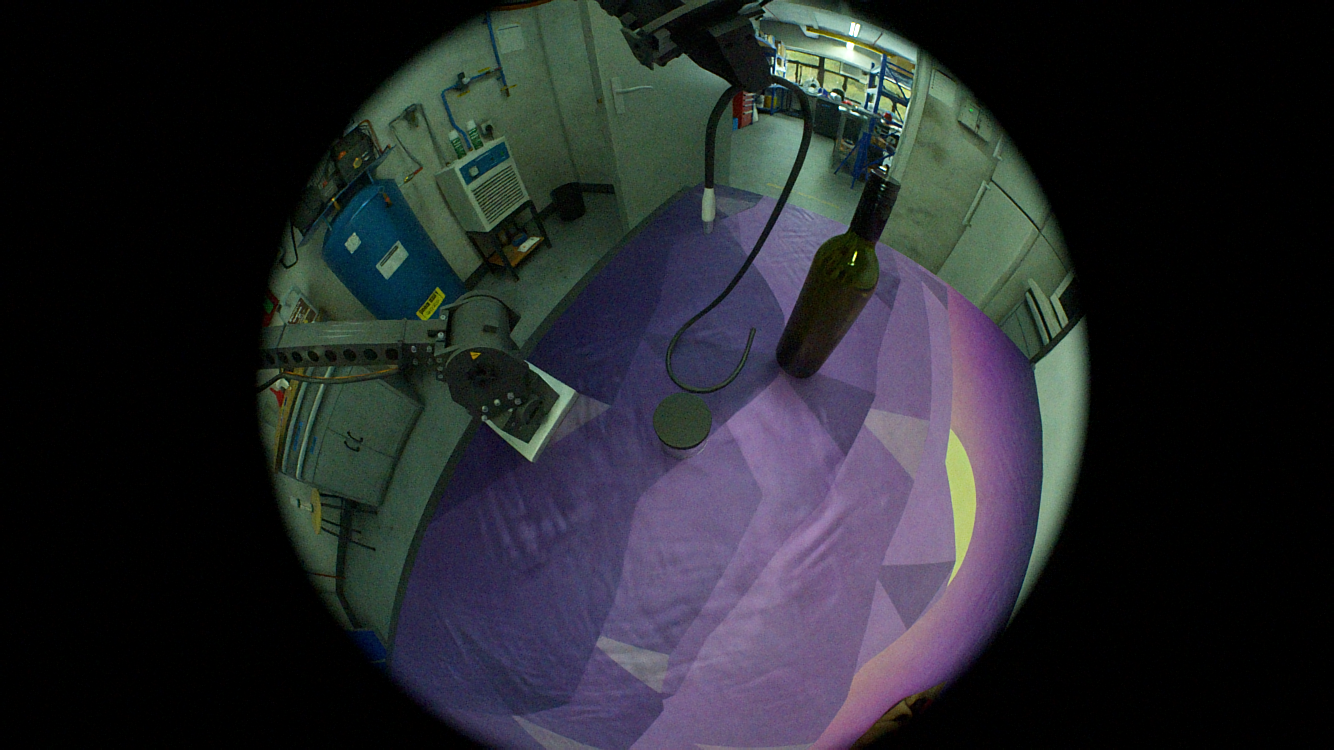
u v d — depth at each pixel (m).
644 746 0.125
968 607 0.147
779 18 1.590
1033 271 0.326
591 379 0.402
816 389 0.372
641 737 0.139
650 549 0.294
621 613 0.255
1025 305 0.394
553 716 0.150
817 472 0.321
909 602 0.204
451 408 1.206
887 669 0.147
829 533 0.282
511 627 0.234
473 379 0.223
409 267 0.760
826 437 0.340
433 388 1.275
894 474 0.303
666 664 0.217
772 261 0.495
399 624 0.181
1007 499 0.219
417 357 0.189
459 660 0.180
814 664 0.191
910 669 0.127
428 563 0.266
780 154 2.503
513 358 0.233
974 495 0.252
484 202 1.078
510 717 0.128
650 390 0.388
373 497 0.850
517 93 0.948
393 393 0.961
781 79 0.092
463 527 0.303
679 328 0.432
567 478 0.339
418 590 0.236
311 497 0.436
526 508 0.320
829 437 0.340
